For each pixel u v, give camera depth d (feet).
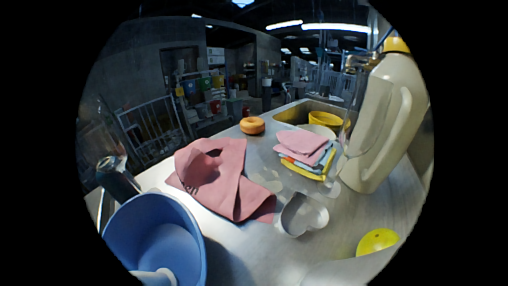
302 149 0.901
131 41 3.310
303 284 0.212
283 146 1.008
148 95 6.242
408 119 0.491
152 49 4.860
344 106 9.044
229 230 0.479
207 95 10.353
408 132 0.478
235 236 0.454
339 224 0.442
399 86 0.652
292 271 0.296
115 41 2.343
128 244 0.231
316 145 0.901
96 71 2.207
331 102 3.487
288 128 1.403
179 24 5.171
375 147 0.995
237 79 22.838
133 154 3.664
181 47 6.469
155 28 4.074
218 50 9.582
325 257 0.319
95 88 2.619
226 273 0.296
